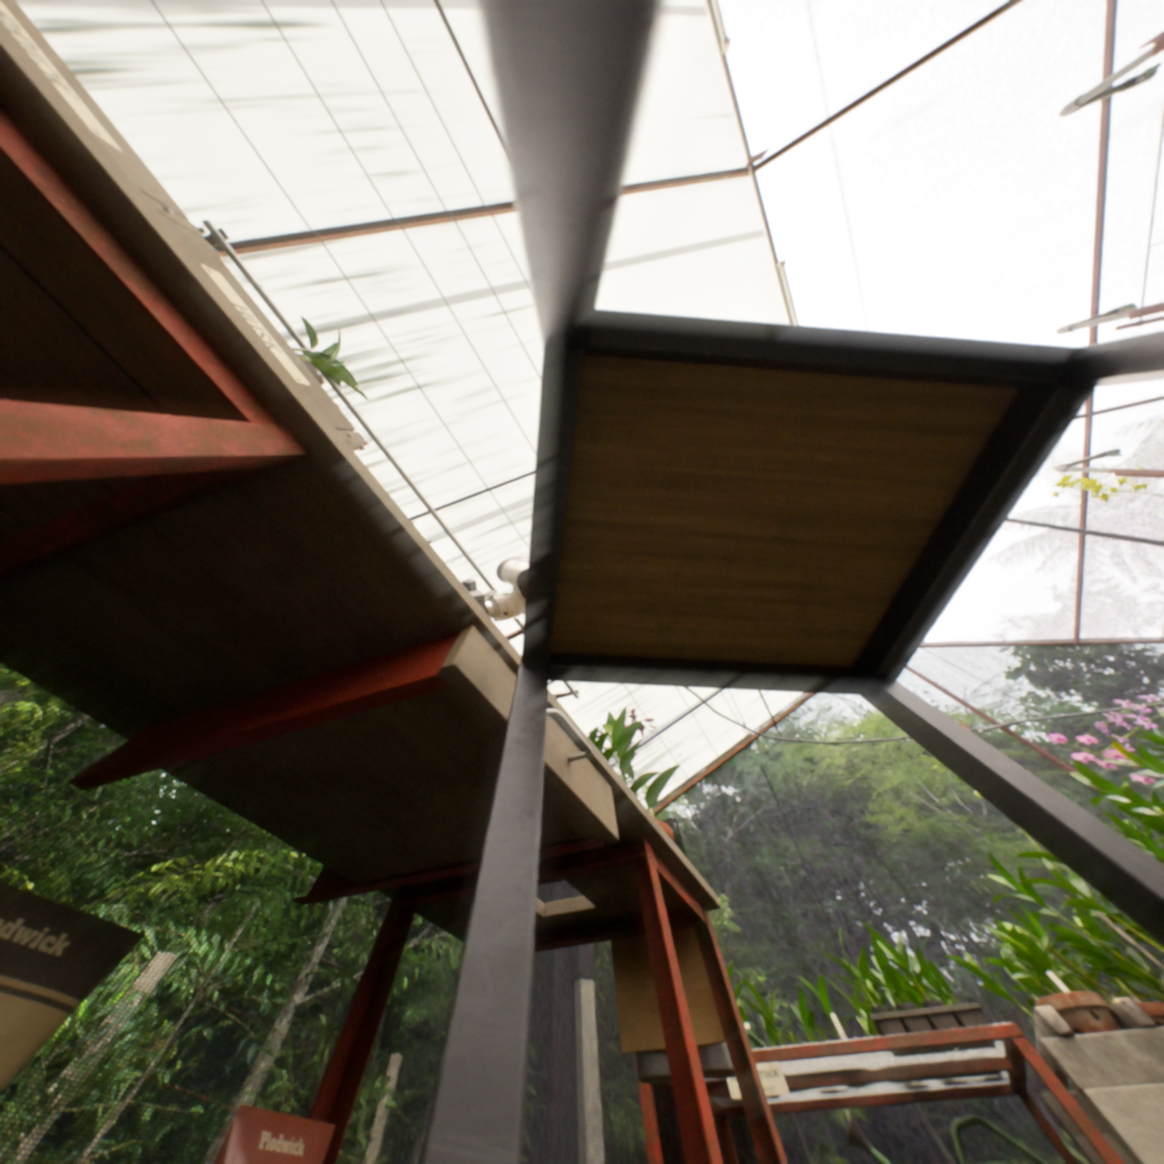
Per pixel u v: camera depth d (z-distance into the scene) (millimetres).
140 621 485
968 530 345
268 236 1391
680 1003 499
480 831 538
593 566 394
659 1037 710
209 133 1308
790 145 2014
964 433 335
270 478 401
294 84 1362
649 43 70
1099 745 2359
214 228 959
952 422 330
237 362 351
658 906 601
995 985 1426
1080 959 1412
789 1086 1303
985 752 327
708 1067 662
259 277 1438
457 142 1588
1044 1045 1019
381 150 1497
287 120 1375
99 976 384
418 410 1735
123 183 301
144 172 370
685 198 2036
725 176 2058
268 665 520
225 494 409
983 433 335
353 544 436
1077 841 256
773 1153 552
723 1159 1514
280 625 489
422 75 1497
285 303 1481
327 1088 544
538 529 342
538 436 305
